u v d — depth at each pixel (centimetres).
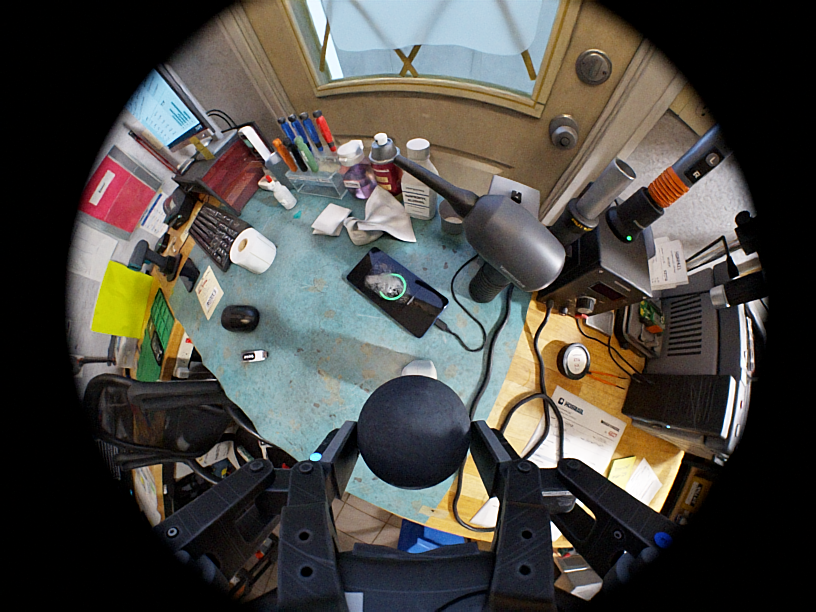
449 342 27.5
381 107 37.2
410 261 31.2
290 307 30.7
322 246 33.4
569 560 21.1
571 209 13.9
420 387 8.5
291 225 35.8
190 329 31.6
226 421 46.9
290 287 31.7
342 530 74.8
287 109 39.9
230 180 32.2
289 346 28.9
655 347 19.5
